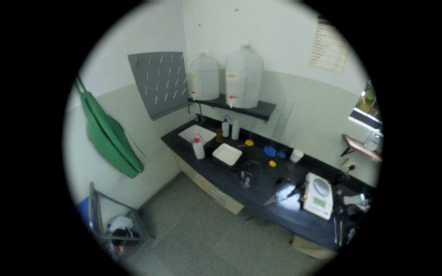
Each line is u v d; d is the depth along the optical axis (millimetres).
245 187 544
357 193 349
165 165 1187
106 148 476
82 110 307
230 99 470
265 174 607
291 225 345
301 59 360
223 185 560
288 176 577
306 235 288
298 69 403
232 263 634
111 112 496
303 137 604
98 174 497
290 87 494
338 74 272
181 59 775
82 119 322
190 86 1042
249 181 575
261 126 802
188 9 454
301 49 327
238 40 490
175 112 1033
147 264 515
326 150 516
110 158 515
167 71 732
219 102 616
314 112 471
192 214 1069
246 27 405
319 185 422
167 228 894
